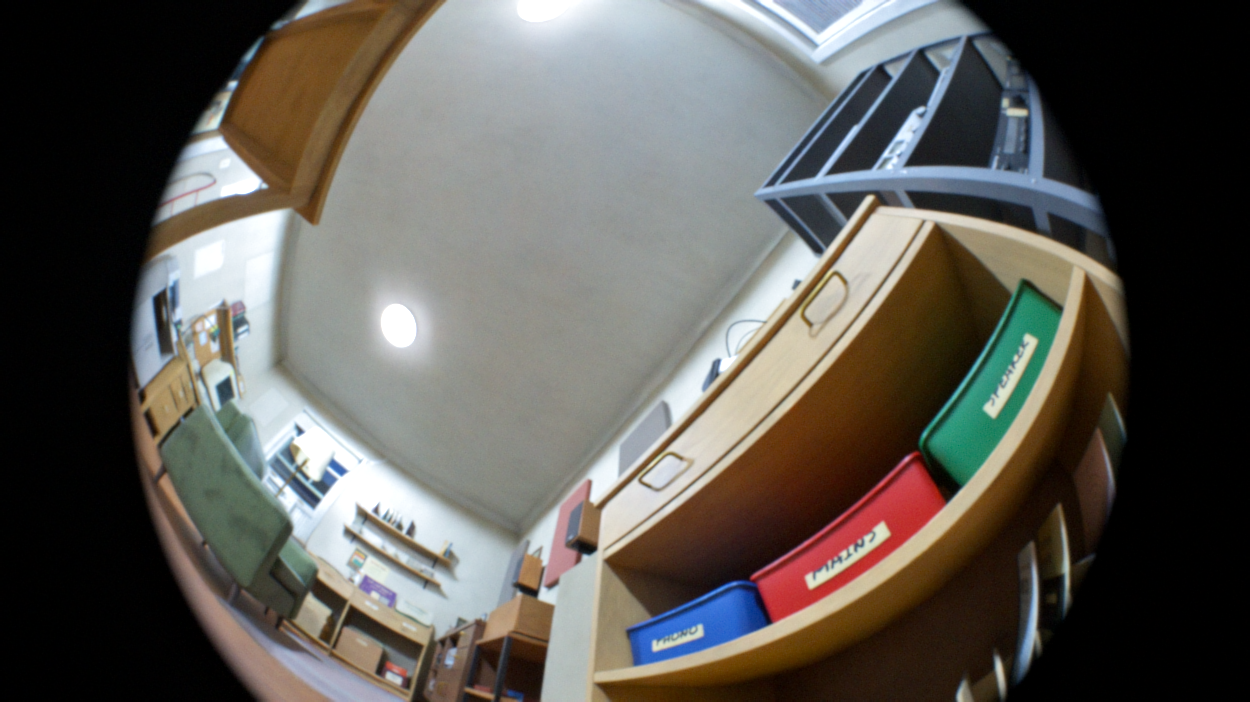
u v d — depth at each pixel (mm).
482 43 1172
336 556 1608
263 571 347
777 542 531
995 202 367
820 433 402
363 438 2727
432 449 2809
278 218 1326
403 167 1609
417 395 2510
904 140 442
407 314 2107
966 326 313
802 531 518
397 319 2074
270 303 1745
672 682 310
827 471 439
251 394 1691
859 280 361
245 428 657
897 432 407
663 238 1930
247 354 1571
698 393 1734
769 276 1729
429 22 926
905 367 351
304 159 279
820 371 364
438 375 2410
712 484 444
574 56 1312
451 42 1112
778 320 487
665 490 517
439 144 1563
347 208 1690
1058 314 80
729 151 1638
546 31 1179
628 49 1291
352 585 1339
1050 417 87
